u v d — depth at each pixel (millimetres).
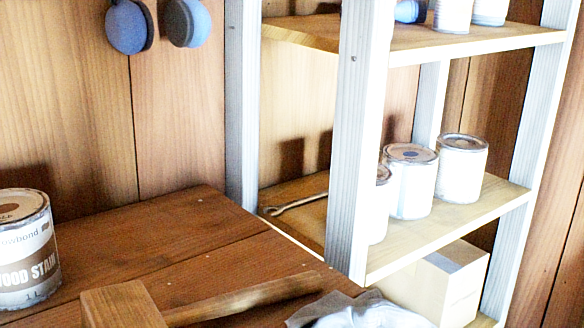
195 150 1005
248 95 963
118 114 881
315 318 611
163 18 878
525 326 1355
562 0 1057
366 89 720
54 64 788
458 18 910
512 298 1369
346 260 831
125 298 604
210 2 925
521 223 1240
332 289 736
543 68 1120
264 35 931
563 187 1200
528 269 1315
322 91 1173
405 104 1386
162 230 864
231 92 984
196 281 739
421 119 1406
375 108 741
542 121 1147
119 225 872
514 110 1256
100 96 851
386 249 935
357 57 720
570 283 1234
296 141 1171
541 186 1242
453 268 1210
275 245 837
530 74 1146
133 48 755
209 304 639
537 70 1131
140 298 607
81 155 862
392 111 1359
